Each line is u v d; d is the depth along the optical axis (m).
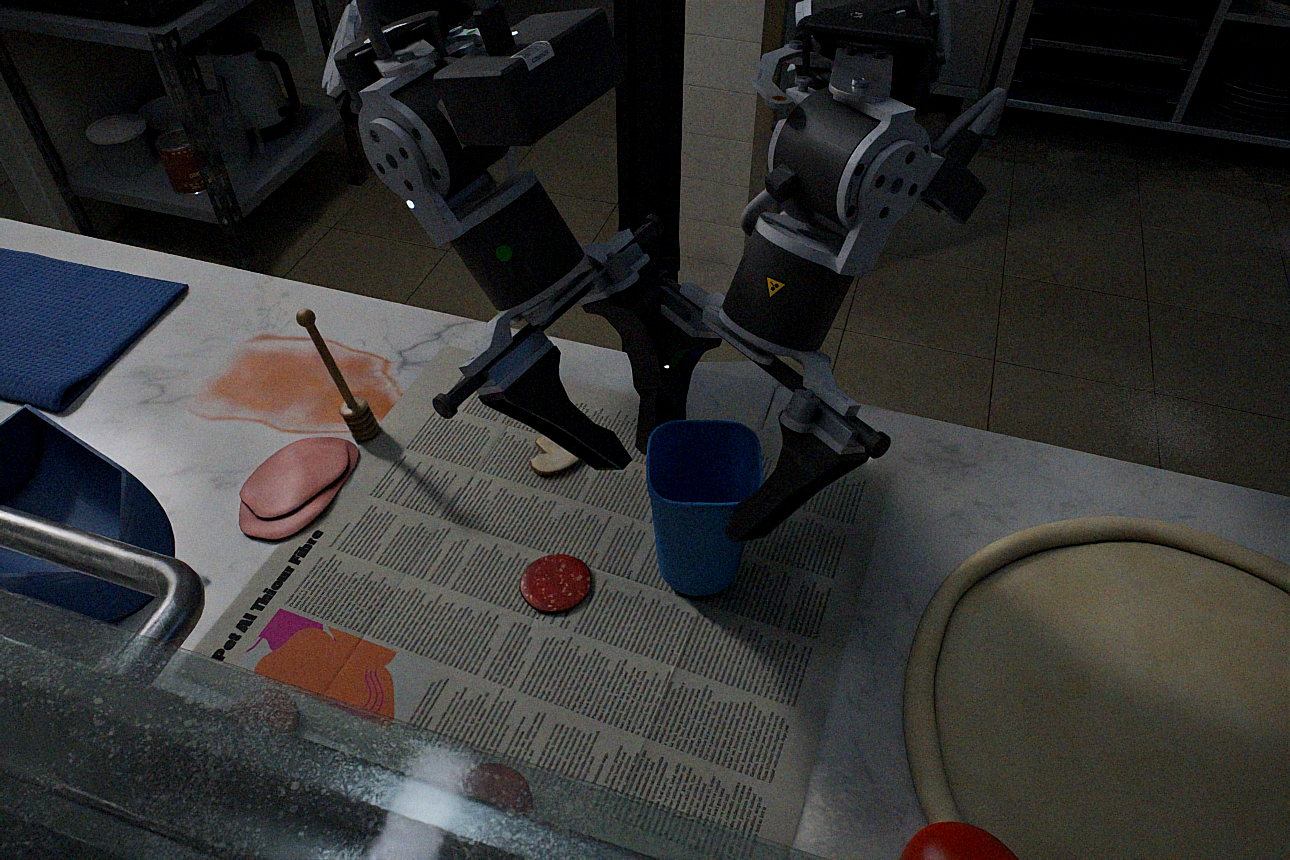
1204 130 2.443
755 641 0.555
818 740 0.512
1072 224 2.414
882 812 0.485
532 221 0.467
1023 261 2.300
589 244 0.517
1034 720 0.515
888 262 2.297
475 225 0.462
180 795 0.259
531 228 0.467
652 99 0.837
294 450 0.659
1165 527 0.597
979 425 1.904
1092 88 2.594
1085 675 0.535
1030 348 2.072
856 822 0.482
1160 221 2.425
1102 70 2.559
